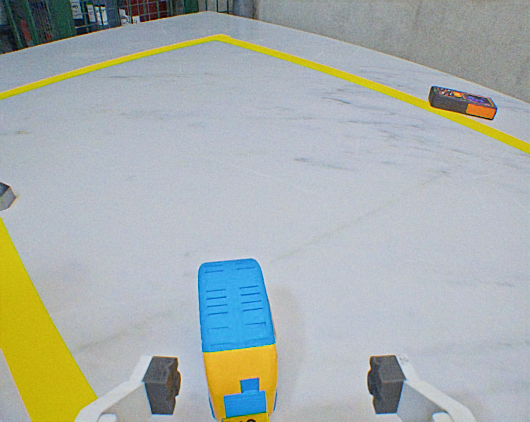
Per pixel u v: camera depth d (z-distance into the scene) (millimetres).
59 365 210
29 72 656
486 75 852
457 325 245
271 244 305
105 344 225
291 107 522
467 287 272
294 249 301
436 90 555
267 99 542
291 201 350
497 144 472
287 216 333
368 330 242
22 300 246
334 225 326
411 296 265
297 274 280
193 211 334
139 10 1478
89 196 346
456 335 238
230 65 670
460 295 266
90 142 430
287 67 670
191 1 1527
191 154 411
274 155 415
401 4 927
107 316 242
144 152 413
